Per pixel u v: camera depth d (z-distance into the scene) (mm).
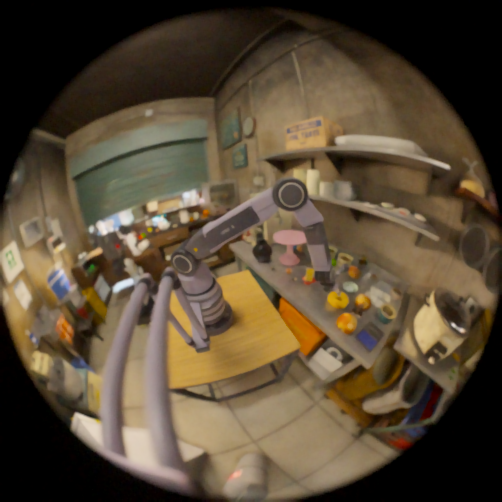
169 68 494
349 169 695
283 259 993
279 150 1141
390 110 228
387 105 219
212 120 1898
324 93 480
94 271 1528
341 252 978
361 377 503
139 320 1326
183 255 393
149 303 1579
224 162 2223
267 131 1138
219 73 896
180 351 462
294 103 722
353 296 655
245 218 336
